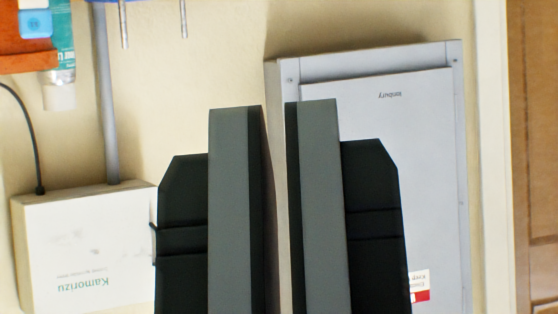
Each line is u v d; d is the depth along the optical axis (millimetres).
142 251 2346
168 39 2419
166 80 2427
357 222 168
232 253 162
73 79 2257
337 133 171
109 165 2361
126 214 2325
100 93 2344
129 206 2325
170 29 2418
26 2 2020
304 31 2533
